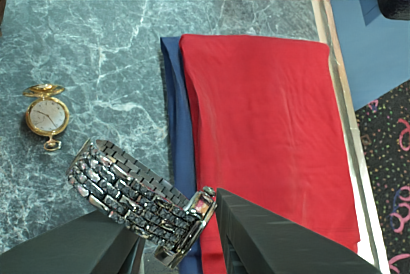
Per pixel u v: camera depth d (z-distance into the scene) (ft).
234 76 1.786
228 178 1.658
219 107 1.730
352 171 1.918
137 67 1.765
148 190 0.351
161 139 1.702
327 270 0.264
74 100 1.655
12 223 1.473
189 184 1.589
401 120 6.069
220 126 1.703
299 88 1.859
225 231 0.423
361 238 1.833
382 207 5.574
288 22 2.037
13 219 1.478
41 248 0.289
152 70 1.779
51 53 1.686
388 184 5.701
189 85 1.708
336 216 1.737
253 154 1.693
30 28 1.693
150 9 1.860
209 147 1.602
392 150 5.878
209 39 1.781
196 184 1.641
